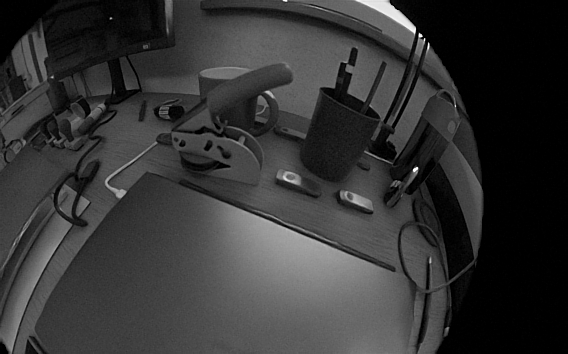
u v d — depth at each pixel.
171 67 0.382
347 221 0.171
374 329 0.083
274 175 0.210
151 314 0.101
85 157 0.242
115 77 0.351
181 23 0.271
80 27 0.166
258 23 0.231
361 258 0.125
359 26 0.130
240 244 0.134
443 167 0.157
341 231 0.164
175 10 0.241
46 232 0.153
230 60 0.323
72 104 0.283
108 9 0.138
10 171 0.157
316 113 0.171
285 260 0.126
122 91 0.393
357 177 0.214
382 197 0.193
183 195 0.162
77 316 0.090
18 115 0.336
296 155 0.235
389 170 0.227
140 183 0.172
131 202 0.157
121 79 0.367
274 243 0.134
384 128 0.222
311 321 0.097
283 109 0.371
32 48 0.330
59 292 0.099
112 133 0.281
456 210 0.113
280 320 0.100
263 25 0.232
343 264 0.120
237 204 0.159
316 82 0.286
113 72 0.337
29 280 0.112
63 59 0.246
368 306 0.096
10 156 0.349
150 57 0.369
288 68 0.100
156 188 0.167
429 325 0.072
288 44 0.247
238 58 0.313
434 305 0.085
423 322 0.076
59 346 0.069
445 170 0.151
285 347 0.088
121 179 0.207
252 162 0.173
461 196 0.102
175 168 0.217
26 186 0.131
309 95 0.316
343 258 0.124
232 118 0.205
